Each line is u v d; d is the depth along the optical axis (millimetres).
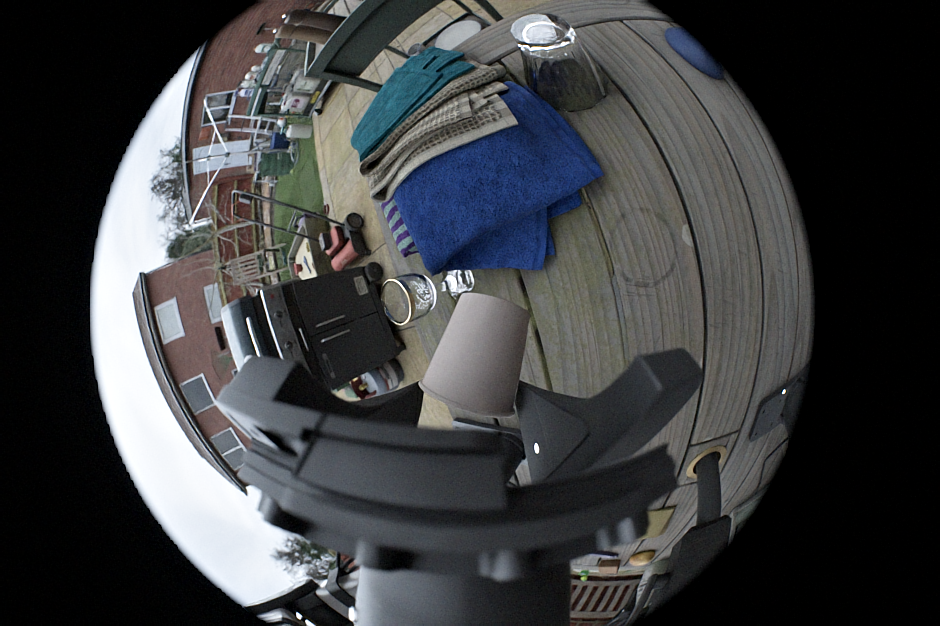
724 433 94
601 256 176
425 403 1722
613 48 69
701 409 124
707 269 109
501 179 165
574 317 208
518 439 278
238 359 819
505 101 141
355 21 156
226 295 3981
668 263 136
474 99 148
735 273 85
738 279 83
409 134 171
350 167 1496
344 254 1584
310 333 1111
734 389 91
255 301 911
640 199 136
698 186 92
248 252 4386
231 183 3453
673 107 70
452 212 194
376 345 1423
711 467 88
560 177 153
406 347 1641
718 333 108
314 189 1993
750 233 59
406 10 172
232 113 1662
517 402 131
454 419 355
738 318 88
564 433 65
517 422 288
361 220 1532
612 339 188
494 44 139
